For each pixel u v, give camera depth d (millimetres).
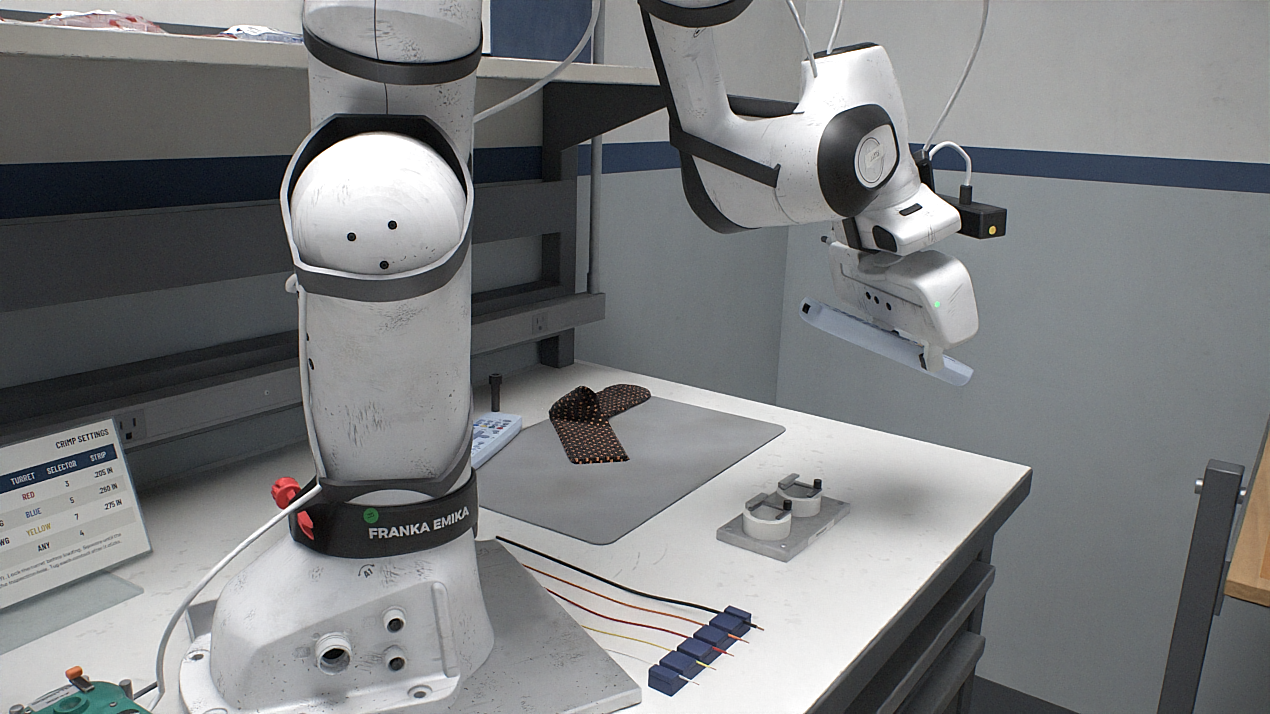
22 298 863
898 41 1990
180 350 1070
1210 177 1721
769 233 2145
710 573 905
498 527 983
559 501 1044
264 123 1102
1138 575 1924
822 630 816
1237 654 1849
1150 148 1766
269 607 654
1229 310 1744
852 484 1126
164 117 1009
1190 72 1708
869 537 992
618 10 1576
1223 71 1680
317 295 579
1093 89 1800
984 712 2168
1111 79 1780
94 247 904
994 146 1921
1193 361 1793
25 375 946
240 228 1020
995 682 2142
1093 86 1799
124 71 969
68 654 748
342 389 637
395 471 656
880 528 1013
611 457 1155
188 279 984
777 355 2291
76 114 940
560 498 1051
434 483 660
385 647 673
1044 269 1912
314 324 614
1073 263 1879
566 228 1454
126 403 946
